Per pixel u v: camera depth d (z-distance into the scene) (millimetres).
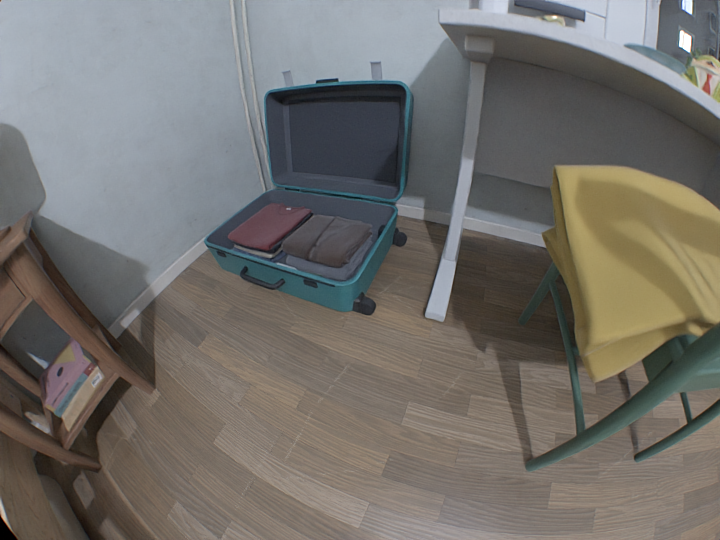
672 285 165
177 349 639
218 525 289
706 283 158
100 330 493
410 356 652
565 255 331
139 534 194
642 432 356
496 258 951
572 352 405
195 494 333
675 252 186
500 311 752
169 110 675
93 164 466
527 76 529
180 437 435
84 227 485
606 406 453
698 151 344
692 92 127
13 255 150
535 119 597
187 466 382
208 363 616
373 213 1014
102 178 513
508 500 343
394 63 782
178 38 560
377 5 643
